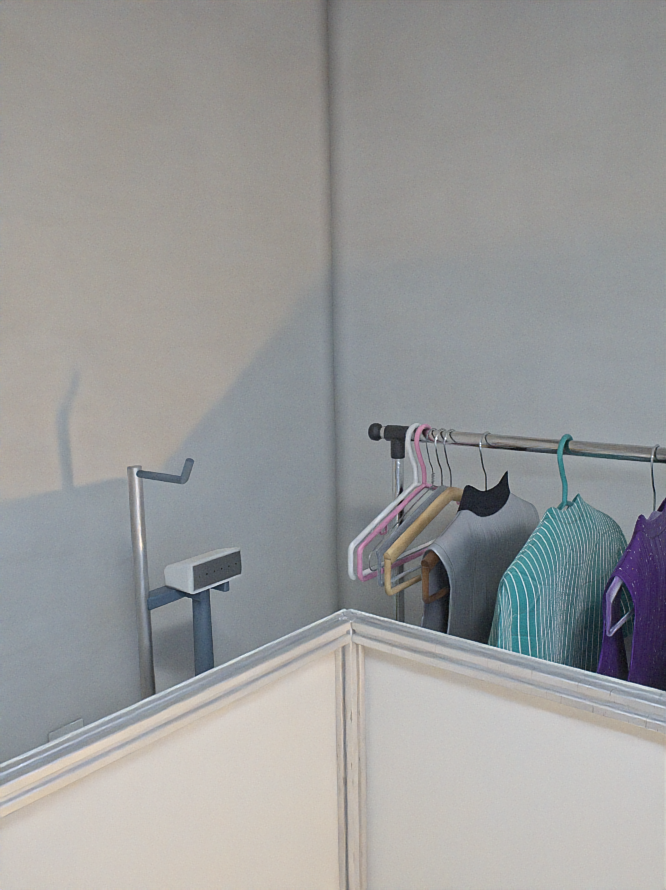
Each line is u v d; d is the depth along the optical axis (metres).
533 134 1.580
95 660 1.451
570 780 0.918
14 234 1.260
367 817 1.129
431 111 1.707
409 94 1.733
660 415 1.507
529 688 0.903
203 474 1.633
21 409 1.295
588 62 1.497
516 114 1.596
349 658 1.071
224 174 1.613
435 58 1.684
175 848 0.890
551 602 1.194
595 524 1.342
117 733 0.778
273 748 1.006
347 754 1.096
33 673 1.349
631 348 1.523
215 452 1.656
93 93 1.353
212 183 1.589
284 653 0.962
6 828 0.725
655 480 1.528
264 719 0.989
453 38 1.654
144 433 1.503
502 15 1.584
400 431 1.443
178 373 1.558
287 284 1.795
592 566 1.347
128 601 1.503
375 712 1.094
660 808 0.853
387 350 1.856
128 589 1.500
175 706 0.834
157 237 1.490
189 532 1.614
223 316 1.643
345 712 1.098
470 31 1.629
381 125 1.785
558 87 1.538
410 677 1.047
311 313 1.870
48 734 1.379
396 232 1.800
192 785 0.903
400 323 1.825
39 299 1.305
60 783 0.732
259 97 1.676
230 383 1.675
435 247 1.746
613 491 1.581
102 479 1.434
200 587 1.223
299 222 1.811
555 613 1.209
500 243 1.654
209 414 1.634
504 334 1.676
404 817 1.086
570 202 1.555
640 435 1.534
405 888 1.101
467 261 1.704
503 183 1.632
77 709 1.427
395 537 1.306
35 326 1.303
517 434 1.689
